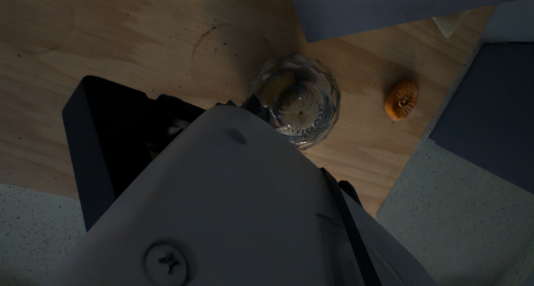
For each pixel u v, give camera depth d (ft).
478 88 3.579
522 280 5.168
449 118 3.864
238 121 0.218
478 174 4.499
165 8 0.932
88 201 0.190
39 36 0.912
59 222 3.802
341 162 1.239
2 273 3.965
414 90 1.115
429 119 1.222
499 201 4.775
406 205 4.527
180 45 0.979
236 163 0.167
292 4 0.981
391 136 1.226
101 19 0.918
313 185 0.227
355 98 1.139
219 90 1.053
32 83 0.958
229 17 0.968
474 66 3.732
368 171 1.276
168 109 0.283
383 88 1.140
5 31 0.894
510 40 3.338
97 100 0.225
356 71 1.099
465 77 3.813
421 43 1.094
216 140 0.173
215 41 0.990
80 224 3.856
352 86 1.119
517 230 5.095
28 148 1.034
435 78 1.156
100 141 0.196
